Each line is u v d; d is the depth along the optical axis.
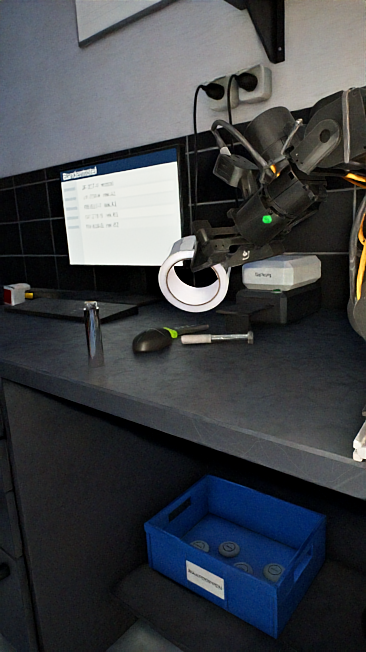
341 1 0.985
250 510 1.369
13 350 0.897
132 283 1.464
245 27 1.139
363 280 1.071
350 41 0.990
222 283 0.646
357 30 0.976
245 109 1.186
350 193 1.049
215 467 1.476
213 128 0.586
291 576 1.049
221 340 0.851
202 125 1.282
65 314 1.190
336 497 1.205
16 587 1.020
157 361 0.766
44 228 1.879
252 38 1.133
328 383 0.618
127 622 1.271
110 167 1.336
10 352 0.883
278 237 0.634
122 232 1.361
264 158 0.514
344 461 0.423
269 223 0.540
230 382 0.644
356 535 1.190
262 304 0.966
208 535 1.371
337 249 1.096
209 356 0.778
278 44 1.092
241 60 1.164
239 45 1.159
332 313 1.072
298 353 0.765
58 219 1.803
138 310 1.262
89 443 1.093
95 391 0.662
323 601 1.120
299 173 0.496
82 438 1.074
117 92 1.466
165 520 1.296
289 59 1.084
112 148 1.534
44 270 1.944
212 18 1.193
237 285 1.309
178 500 1.328
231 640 1.029
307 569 1.133
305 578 1.127
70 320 1.173
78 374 0.721
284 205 0.515
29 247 1.983
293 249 1.171
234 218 0.572
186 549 1.139
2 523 0.995
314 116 0.456
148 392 0.623
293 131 0.481
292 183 0.495
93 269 1.724
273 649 1.002
